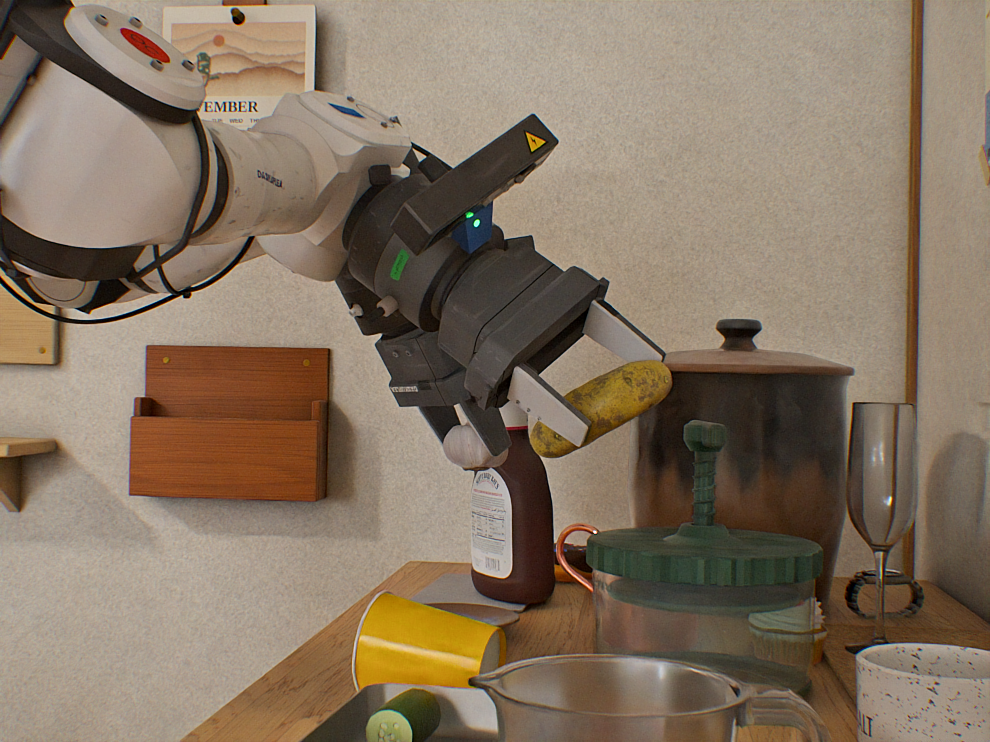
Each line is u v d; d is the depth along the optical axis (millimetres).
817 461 1275
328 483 1770
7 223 649
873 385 1684
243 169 714
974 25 1406
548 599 1359
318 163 806
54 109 630
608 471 1724
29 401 1823
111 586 1805
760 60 1706
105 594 1806
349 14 1774
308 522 1773
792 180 1700
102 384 1810
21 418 1824
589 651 1106
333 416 1770
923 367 1631
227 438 1727
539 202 1739
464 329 822
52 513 1817
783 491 1258
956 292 1465
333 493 1769
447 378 1051
